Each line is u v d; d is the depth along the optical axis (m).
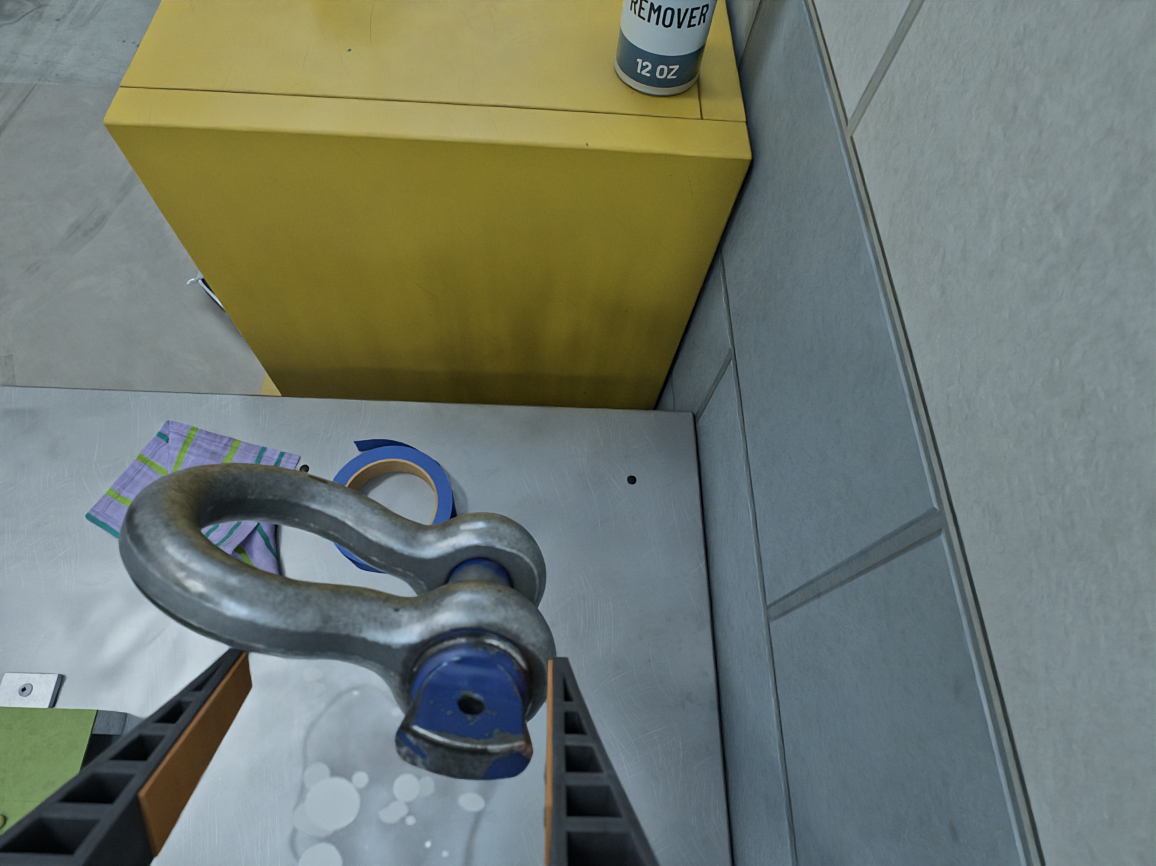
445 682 0.161
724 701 0.503
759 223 0.465
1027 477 0.205
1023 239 0.210
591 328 0.662
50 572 0.519
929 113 0.264
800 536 0.375
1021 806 0.200
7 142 1.922
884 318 0.293
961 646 0.232
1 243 1.755
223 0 0.513
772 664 0.409
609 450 0.599
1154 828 0.157
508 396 0.790
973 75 0.237
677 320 0.648
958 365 0.241
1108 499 0.175
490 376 0.748
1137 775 0.162
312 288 0.608
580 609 0.533
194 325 1.676
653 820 0.469
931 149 0.262
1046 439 0.197
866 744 0.294
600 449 0.599
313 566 0.535
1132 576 0.167
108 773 0.129
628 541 0.562
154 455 0.567
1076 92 0.190
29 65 2.078
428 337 0.679
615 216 0.523
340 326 0.663
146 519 0.168
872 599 0.294
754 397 0.462
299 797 0.462
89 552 0.529
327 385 0.770
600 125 0.474
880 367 0.295
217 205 0.515
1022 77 0.212
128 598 0.515
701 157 0.470
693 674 0.516
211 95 0.463
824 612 0.341
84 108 2.004
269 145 0.463
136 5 2.245
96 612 0.508
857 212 0.322
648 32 0.451
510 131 0.465
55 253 1.751
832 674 0.329
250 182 0.494
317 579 0.531
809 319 0.374
